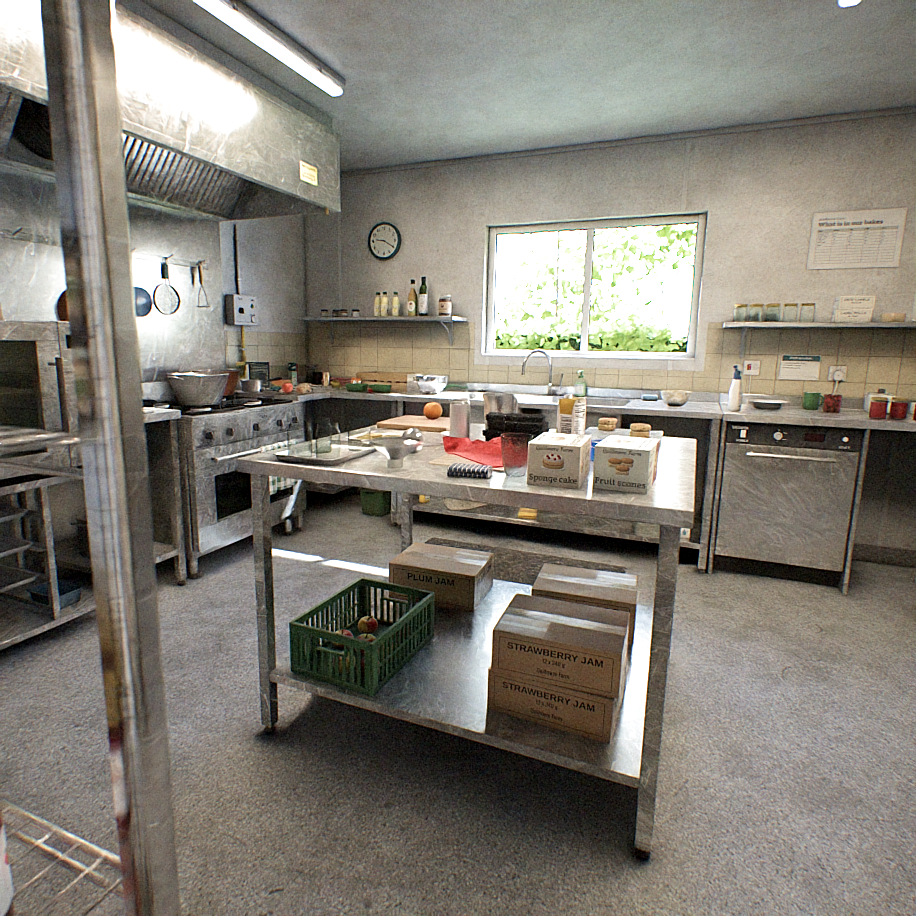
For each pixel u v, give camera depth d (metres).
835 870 1.412
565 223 3.922
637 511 1.277
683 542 3.256
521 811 1.575
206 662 2.277
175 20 2.350
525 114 3.260
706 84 2.855
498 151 3.893
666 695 2.109
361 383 4.209
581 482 1.441
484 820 1.543
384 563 3.325
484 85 2.901
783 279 3.424
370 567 3.262
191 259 3.631
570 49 2.535
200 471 2.924
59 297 2.903
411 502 2.665
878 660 2.369
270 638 1.812
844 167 3.232
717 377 3.637
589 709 1.528
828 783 1.694
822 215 3.298
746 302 3.515
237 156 2.681
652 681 1.348
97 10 0.305
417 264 4.301
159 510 3.024
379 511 4.204
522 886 1.357
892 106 3.083
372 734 1.874
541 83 2.870
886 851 1.467
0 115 2.432
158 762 0.383
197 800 1.594
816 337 3.402
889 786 1.686
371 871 1.389
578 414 1.626
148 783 0.380
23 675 2.169
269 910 1.290
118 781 0.377
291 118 2.997
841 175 3.242
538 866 1.410
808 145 3.279
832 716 2.003
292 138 3.017
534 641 1.561
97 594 0.356
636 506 1.276
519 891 1.344
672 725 1.942
